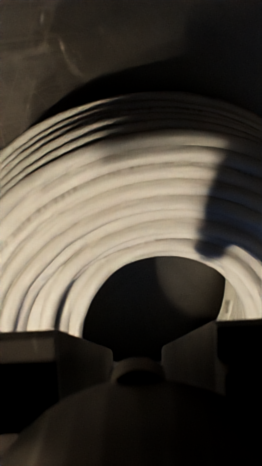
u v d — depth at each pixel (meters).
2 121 0.284
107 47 0.278
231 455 0.092
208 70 0.288
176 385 0.115
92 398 0.112
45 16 0.270
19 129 0.286
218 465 0.087
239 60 0.288
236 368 0.133
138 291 0.323
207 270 0.324
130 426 0.097
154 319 0.330
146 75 0.285
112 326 0.328
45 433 0.106
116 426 0.098
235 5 0.279
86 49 0.277
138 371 0.117
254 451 0.098
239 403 0.127
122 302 0.324
